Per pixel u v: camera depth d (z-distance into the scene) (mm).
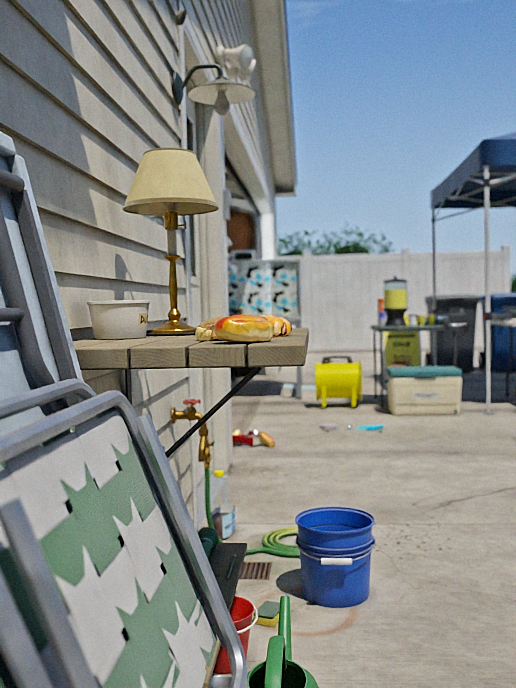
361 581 2024
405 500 3091
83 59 1474
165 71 2338
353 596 2012
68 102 1375
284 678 1309
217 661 1650
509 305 8315
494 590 2097
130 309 1371
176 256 1662
